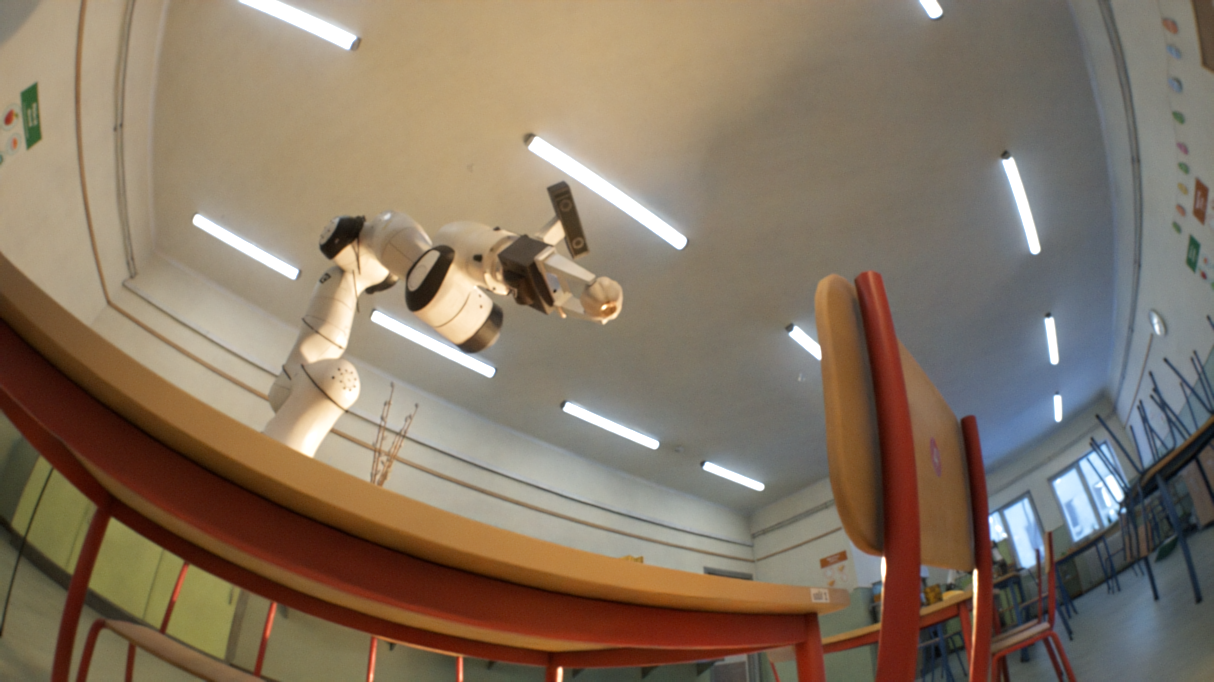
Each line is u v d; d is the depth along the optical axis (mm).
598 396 4243
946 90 1920
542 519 4310
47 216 1082
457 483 3937
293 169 2421
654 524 5221
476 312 657
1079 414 4870
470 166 2538
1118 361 3464
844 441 162
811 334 3583
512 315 3482
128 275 2403
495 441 4497
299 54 1832
